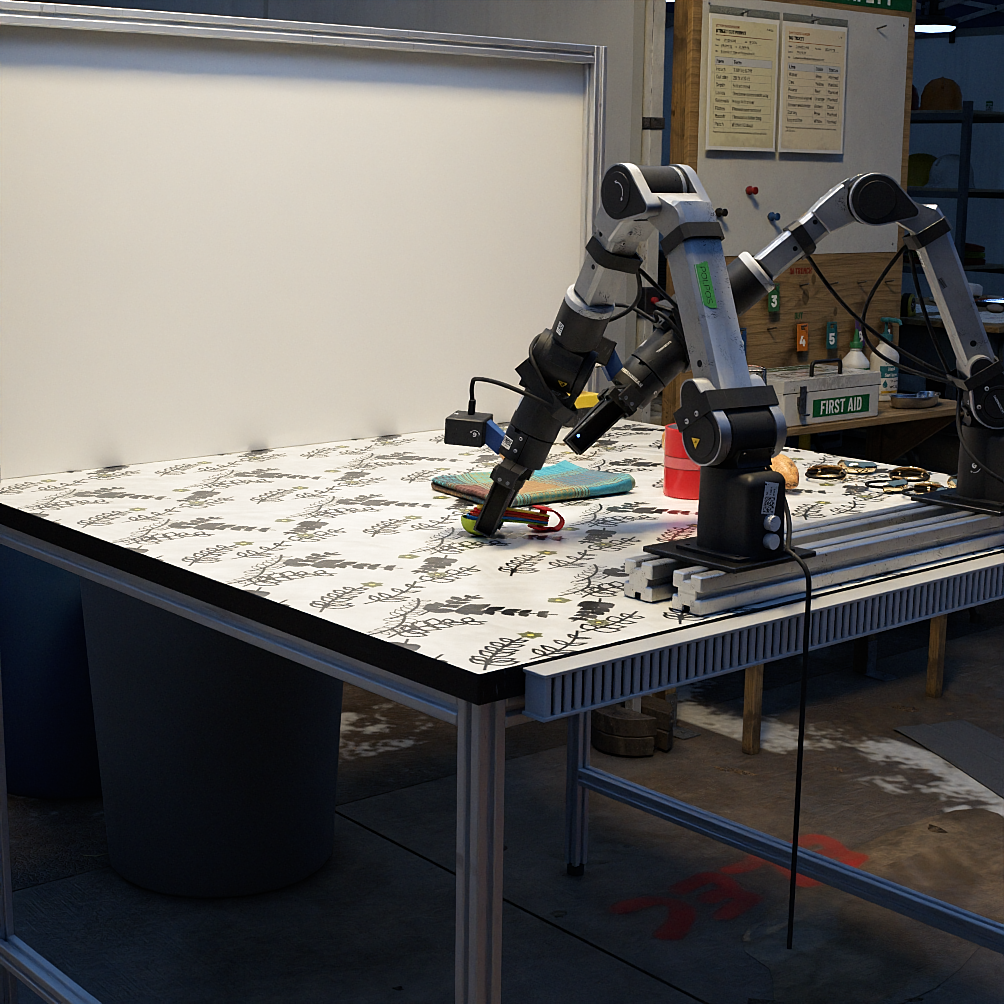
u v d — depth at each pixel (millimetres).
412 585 1801
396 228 2747
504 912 3045
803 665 1713
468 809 1546
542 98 2908
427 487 2353
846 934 2969
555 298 2999
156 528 2062
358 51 2646
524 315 2957
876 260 4264
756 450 1742
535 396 1971
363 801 3570
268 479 2395
